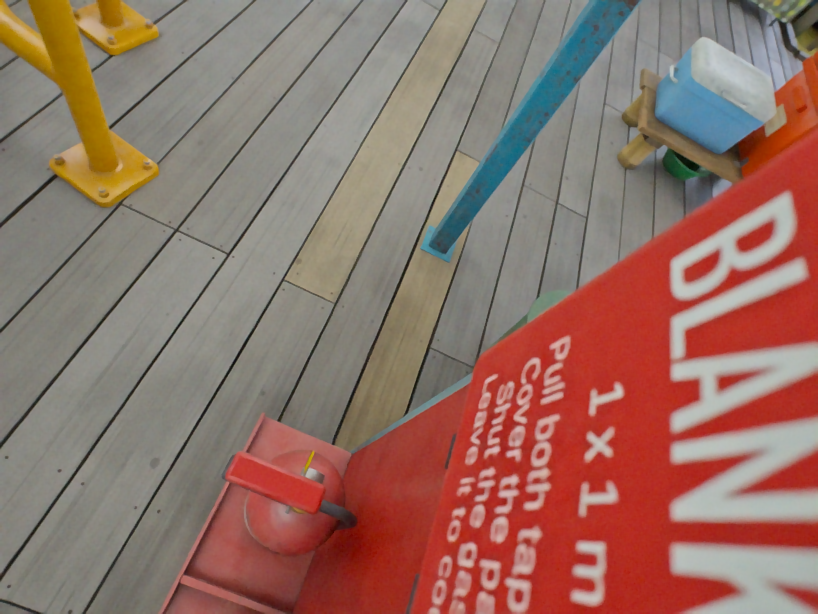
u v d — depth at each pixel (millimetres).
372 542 460
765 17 4369
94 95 1210
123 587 1039
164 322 1328
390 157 1922
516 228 1979
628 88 2865
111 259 1358
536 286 1866
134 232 1418
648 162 2559
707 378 100
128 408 1201
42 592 992
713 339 104
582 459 128
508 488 157
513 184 2103
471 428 210
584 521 116
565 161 2313
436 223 1841
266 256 1530
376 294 1603
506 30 2700
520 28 2764
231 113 1751
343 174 1802
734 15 4112
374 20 2319
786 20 4164
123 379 1227
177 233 1464
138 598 1039
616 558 102
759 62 3792
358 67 2124
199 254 1456
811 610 66
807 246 93
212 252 1474
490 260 1847
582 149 2406
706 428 95
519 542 137
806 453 76
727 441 89
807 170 101
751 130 2182
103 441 1151
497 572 140
